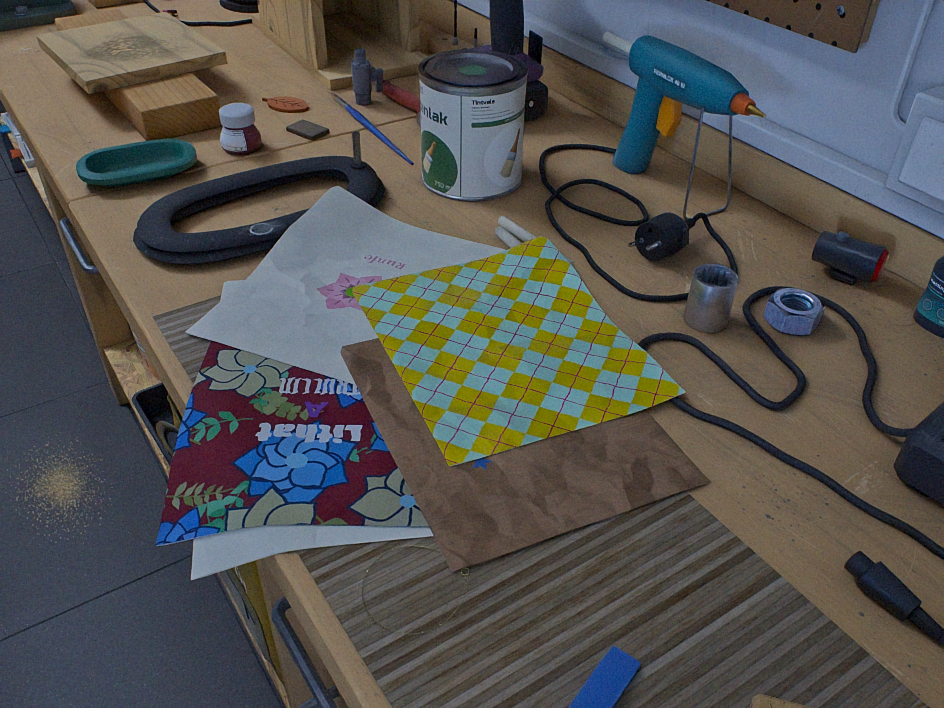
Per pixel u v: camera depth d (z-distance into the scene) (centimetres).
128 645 146.8
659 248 76.6
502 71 83.3
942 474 53.7
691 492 56.1
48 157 92.6
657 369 64.8
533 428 59.9
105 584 156.5
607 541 52.7
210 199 84.1
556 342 68.0
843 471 57.9
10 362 205.7
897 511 55.2
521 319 70.2
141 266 76.1
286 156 93.8
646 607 49.0
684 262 78.2
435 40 118.3
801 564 51.7
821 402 63.4
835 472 57.8
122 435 186.8
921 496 56.2
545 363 65.7
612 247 80.0
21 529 166.1
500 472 56.7
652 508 54.8
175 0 137.0
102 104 104.1
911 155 69.7
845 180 77.9
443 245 79.5
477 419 60.5
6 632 148.4
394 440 58.7
